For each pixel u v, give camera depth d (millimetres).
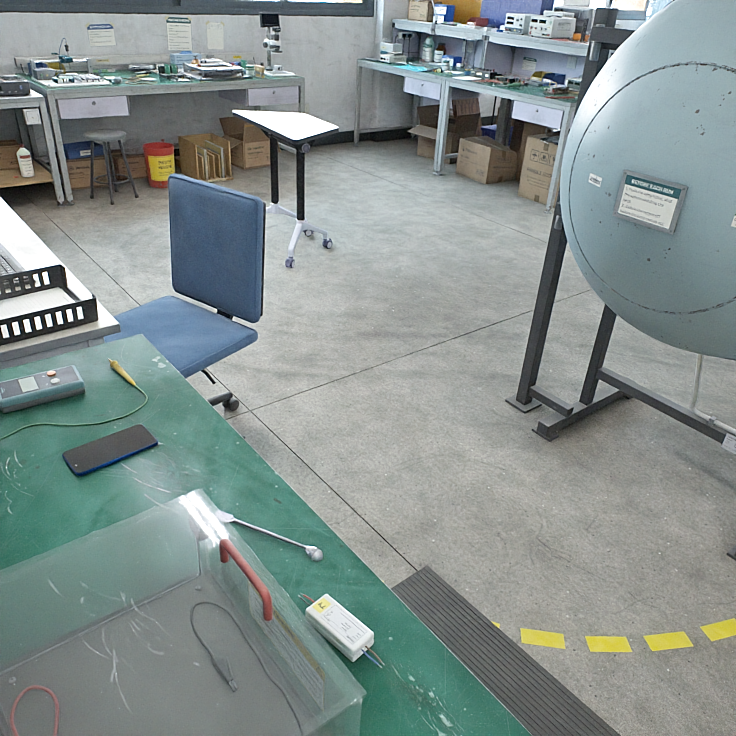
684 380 3015
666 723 1602
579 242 1792
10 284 1688
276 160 4059
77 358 1450
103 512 1053
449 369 2991
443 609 1851
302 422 2584
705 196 1427
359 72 6345
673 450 2553
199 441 1222
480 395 2818
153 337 2168
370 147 6685
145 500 1081
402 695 812
